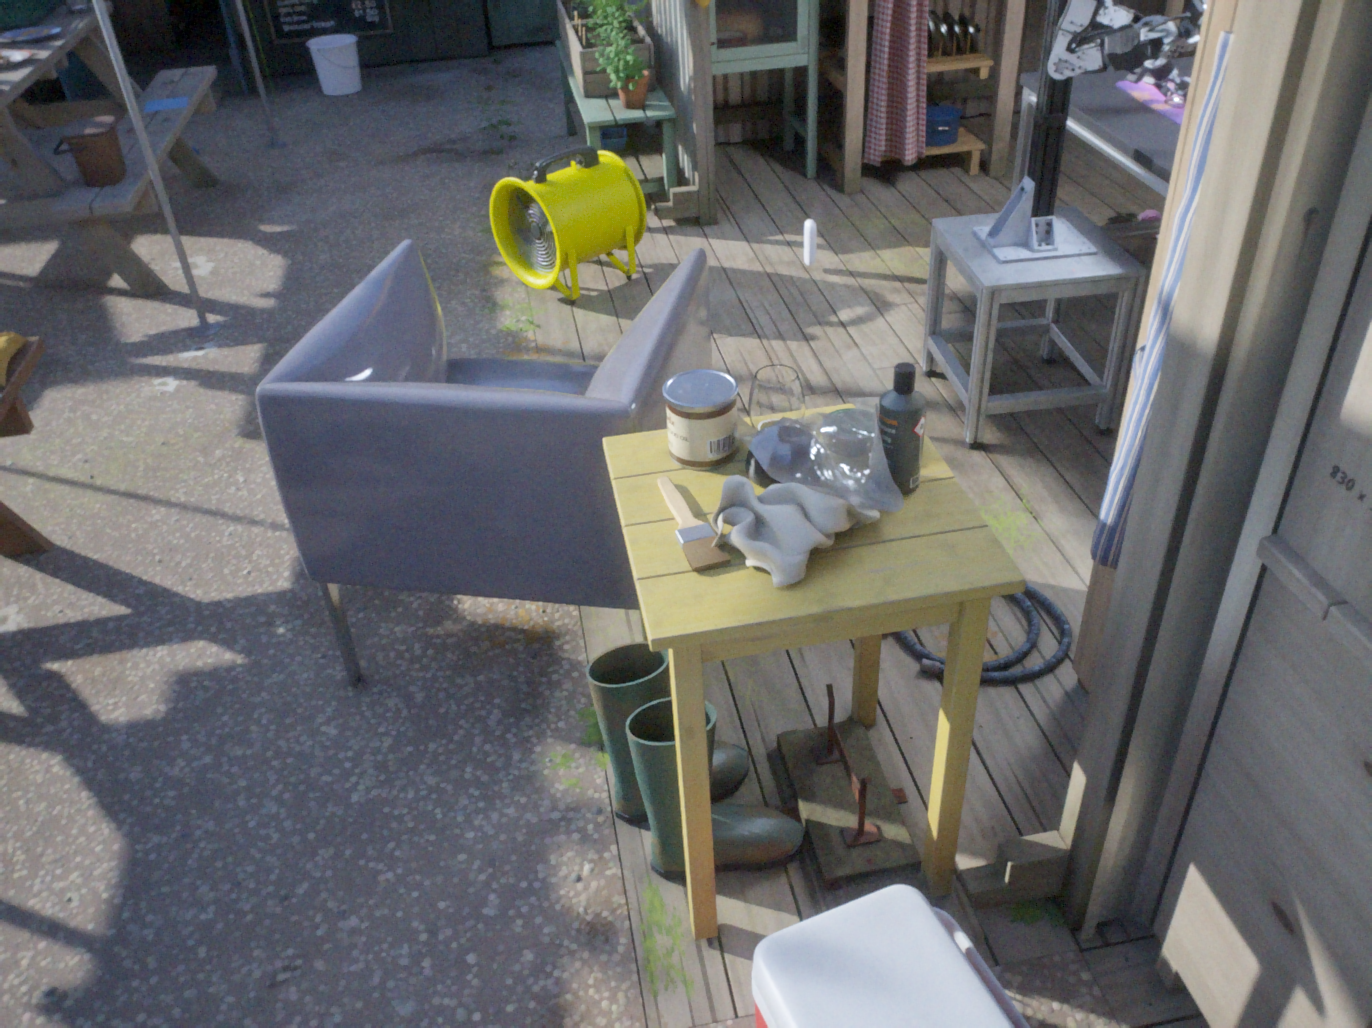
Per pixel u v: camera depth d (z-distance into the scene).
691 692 1.519
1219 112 1.148
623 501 1.664
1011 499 2.813
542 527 1.994
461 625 2.529
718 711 2.272
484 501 1.986
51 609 2.653
